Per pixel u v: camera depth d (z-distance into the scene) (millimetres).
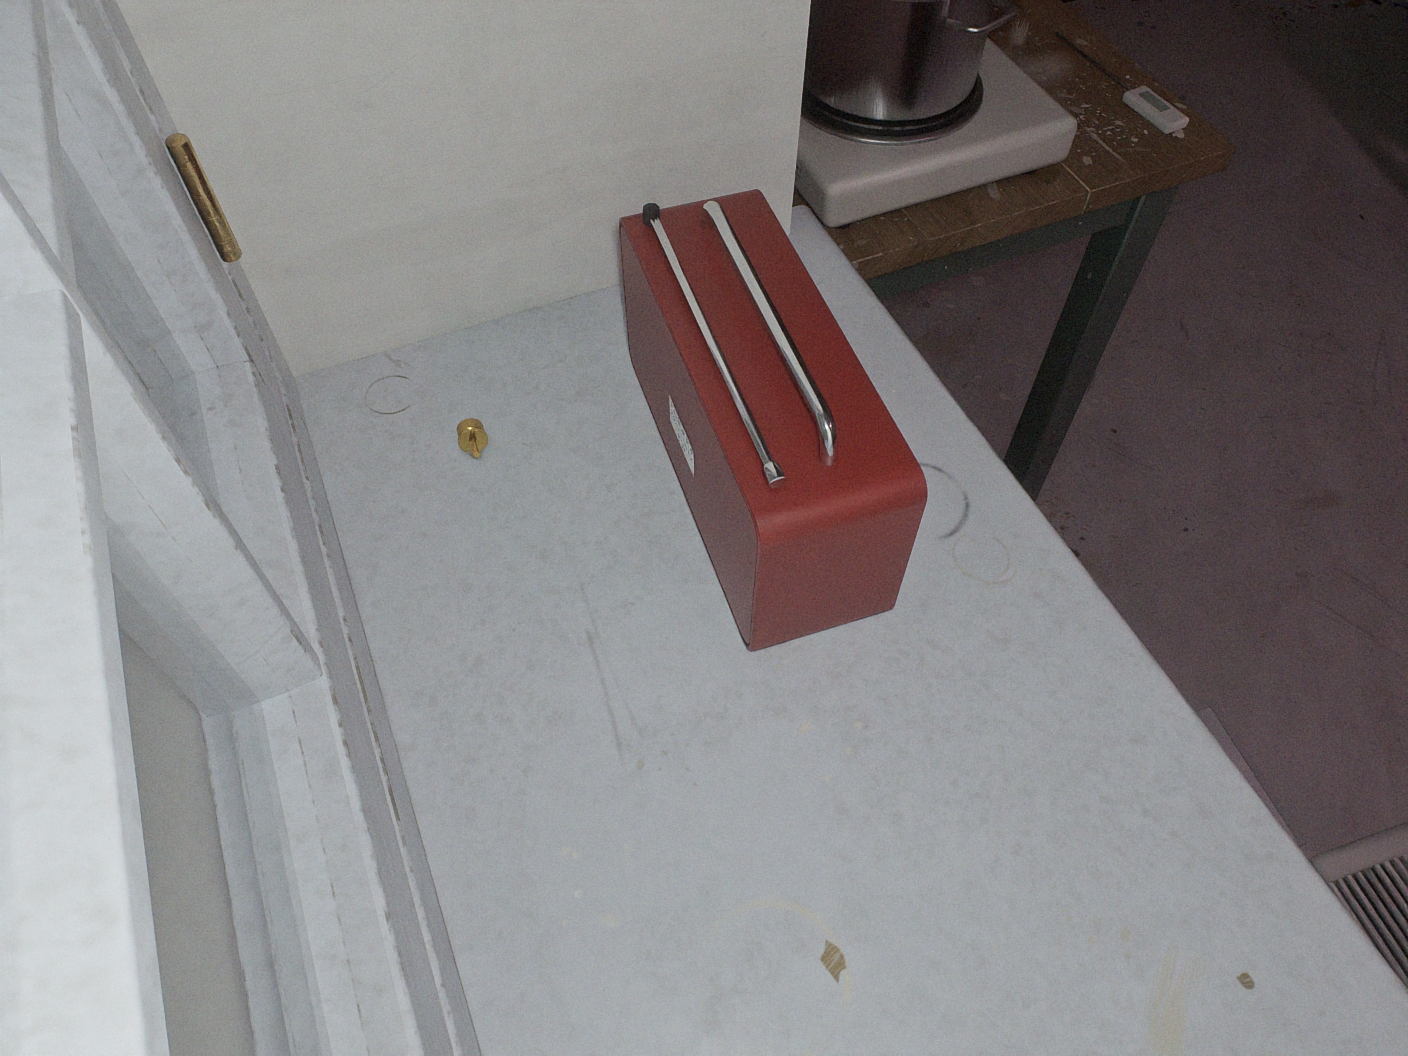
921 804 517
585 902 488
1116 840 508
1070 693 554
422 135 588
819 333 531
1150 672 562
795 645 569
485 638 569
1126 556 1803
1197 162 1031
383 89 558
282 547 455
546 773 525
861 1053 452
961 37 874
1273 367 2072
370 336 683
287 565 449
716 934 480
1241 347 2104
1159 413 1997
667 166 677
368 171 592
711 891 491
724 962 473
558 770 526
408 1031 344
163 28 492
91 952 159
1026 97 979
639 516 619
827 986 468
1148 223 1121
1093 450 1941
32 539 201
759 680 556
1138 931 483
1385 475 1914
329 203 597
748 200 593
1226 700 1644
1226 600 1752
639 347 638
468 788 520
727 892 491
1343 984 470
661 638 571
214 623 357
